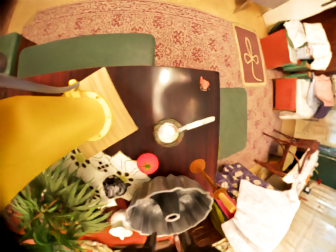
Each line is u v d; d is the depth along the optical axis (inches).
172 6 30.23
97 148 8.20
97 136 7.87
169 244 19.90
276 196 21.56
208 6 35.72
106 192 7.84
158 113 10.72
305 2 23.58
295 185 28.48
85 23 20.09
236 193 25.68
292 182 30.89
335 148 41.55
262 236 12.56
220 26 38.52
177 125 10.99
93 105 6.57
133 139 9.97
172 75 10.86
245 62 44.86
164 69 10.49
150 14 28.02
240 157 49.88
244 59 44.50
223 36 39.45
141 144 10.32
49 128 2.27
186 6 32.12
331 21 26.02
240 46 43.11
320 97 38.35
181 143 11.96
